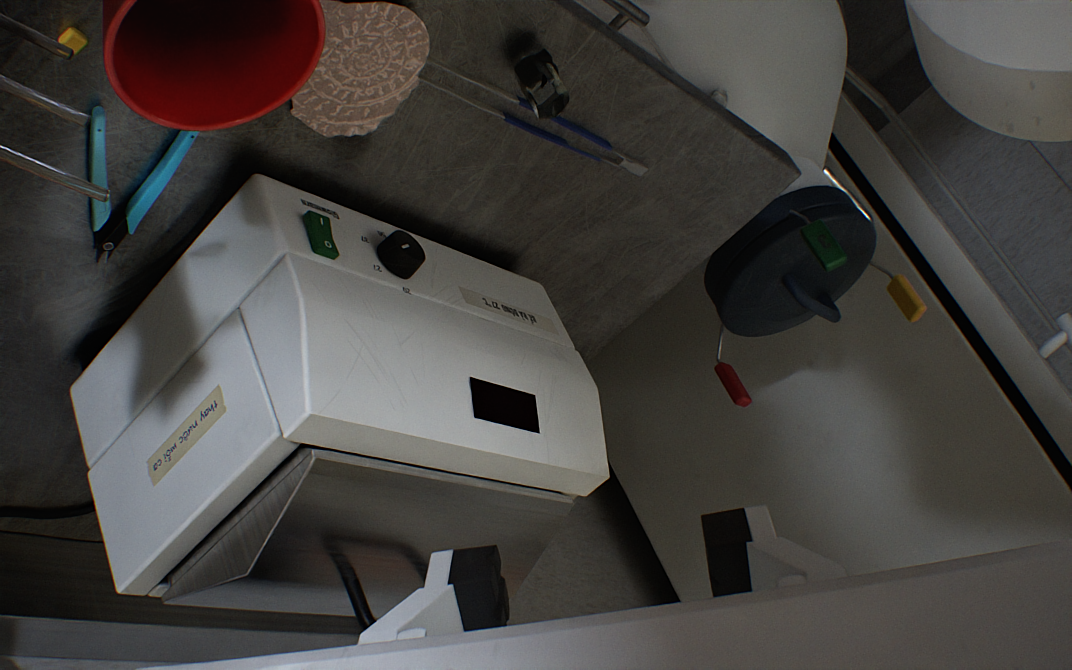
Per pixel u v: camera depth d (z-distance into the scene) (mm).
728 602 216
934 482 1583
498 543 866
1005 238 2305
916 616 201
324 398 697
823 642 199
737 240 1325
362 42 725
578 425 897
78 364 858
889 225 1712
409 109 797
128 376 804
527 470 847
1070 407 1490
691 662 201
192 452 743
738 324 1391
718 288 1352
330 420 698
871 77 2549
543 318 943
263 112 618
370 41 726
